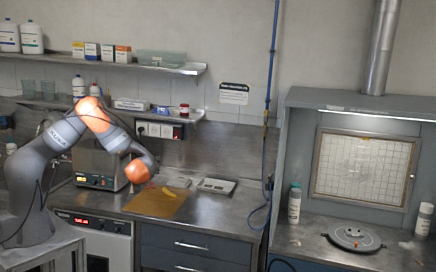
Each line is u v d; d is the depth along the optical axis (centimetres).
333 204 249.6
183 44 265.3
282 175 246.0
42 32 291.2
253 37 252.0
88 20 279.2
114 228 240.6
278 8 238.9
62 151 194.5
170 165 290.5
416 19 226.4
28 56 273.2
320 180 248.8
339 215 250.4
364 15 232.5
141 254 237.7
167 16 263.4
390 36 217.6
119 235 240.2
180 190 266.0
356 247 213.4
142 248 236.4
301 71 249.5
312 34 242.4
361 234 223.2
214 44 259.7
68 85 296.9
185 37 263.8
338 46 240.3
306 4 239.1
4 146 324.0
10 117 315.9
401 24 228.8
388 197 240.5
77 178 261.8
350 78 243.0
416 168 231.2
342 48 240.0
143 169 198.2
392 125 228.6
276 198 213.8
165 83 276.0
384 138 230.4
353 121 233.6
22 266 182.1
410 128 226.6
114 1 270.6
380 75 223.2
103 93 290.9
